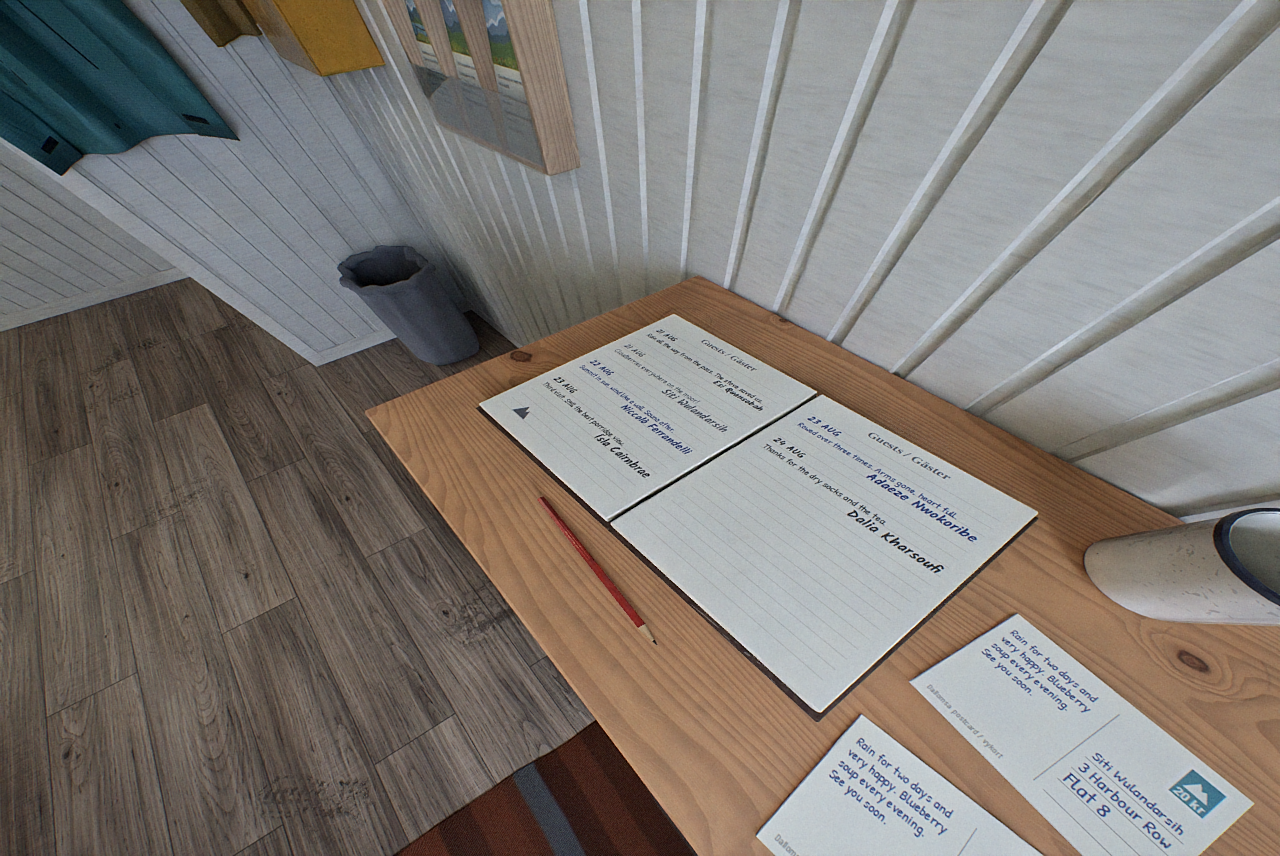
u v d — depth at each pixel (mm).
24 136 868
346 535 1267
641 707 263
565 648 285
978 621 283
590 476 345
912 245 327
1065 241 259
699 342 435
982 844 219
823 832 225
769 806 233
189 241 1195
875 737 248
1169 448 297
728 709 260
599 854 828
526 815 867
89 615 1158
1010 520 307
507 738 951
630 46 384
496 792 892
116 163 1012
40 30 803
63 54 836
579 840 841
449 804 888
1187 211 217
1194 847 215
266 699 1018
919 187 296
